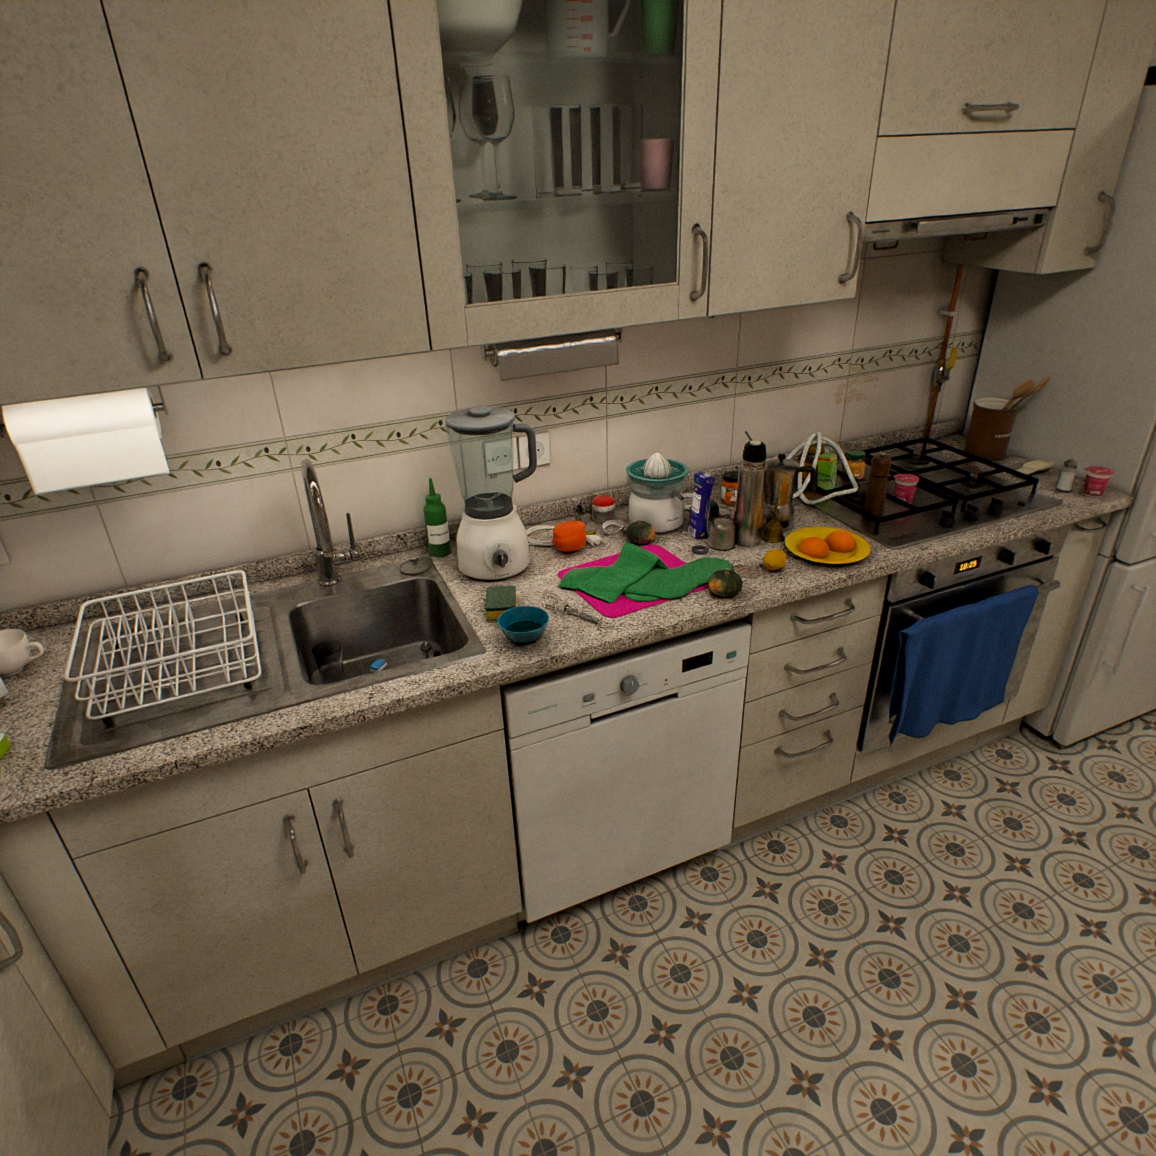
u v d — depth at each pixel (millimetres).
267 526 1818
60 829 1323
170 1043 1636
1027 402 2353
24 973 1312
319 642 1804
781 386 2238
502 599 1679
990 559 2009
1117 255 2026
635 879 2024
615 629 1620
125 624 1696
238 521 1786
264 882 1549
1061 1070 1688
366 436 1818
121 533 1696
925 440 2433
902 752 2286
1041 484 2207
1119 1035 1749
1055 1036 1751
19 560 1638
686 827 2014
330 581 1817
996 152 1787
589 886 1960
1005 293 2338
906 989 1859
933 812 2340
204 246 1248
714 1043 1762
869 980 1882
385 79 1247
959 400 2554
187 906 1499
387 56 1234
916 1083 1674
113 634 1608
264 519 1808
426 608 1873
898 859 2193
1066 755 2534
